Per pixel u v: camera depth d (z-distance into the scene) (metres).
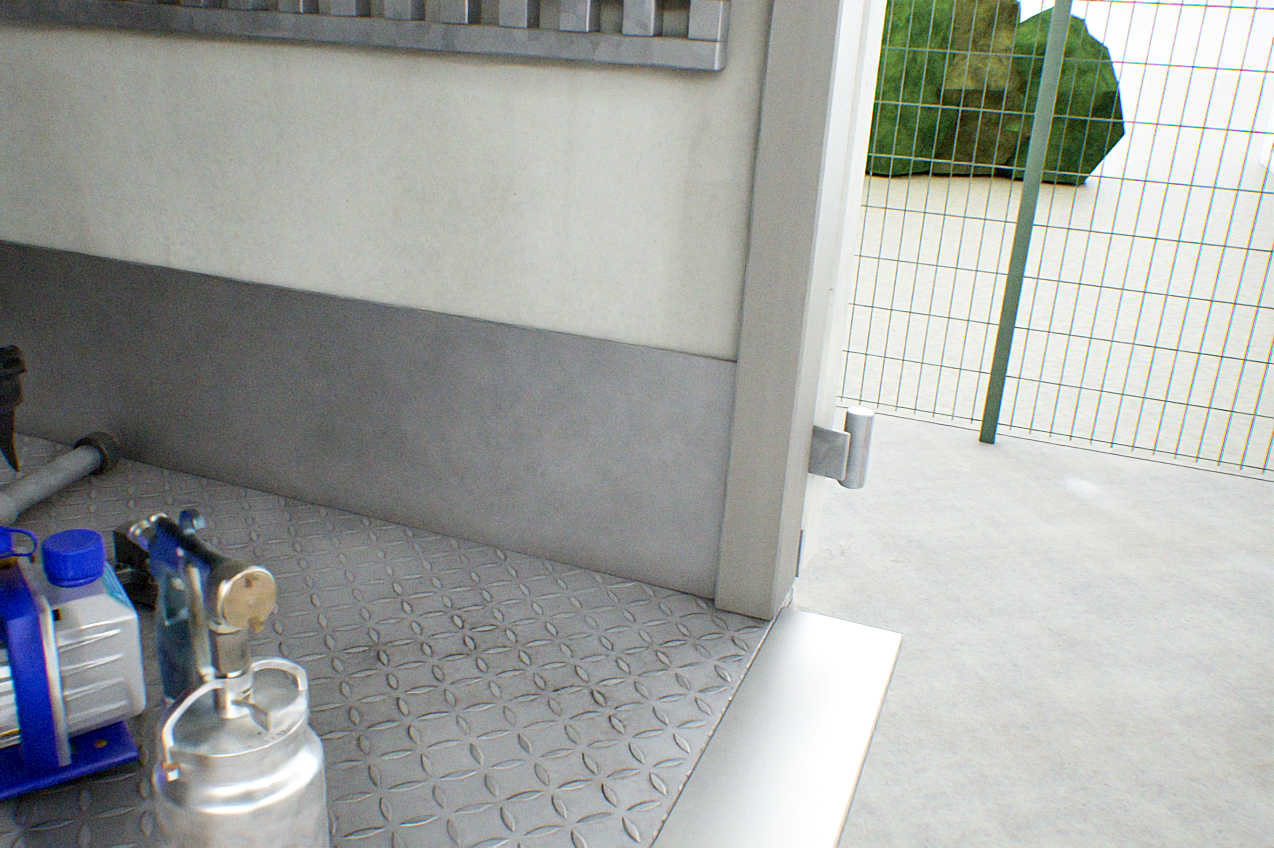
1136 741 2.636
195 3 1.125
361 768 0.851
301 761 0.657
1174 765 2.557
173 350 1.298
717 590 1.101
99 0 1.170
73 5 1.182
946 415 4.550
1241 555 3.634
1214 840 2.323
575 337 1.099
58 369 1.377
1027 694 2.799
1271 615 3.260
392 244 1.154
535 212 1.084
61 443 1.413
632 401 1.096
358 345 1.198
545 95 1.045
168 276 1.269
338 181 1.156
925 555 3.505
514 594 1.115
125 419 1.359
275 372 1.251
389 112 1.111
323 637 1.021
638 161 1.030
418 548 1.197
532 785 0.843
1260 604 3.321
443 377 1.170
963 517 3.795
